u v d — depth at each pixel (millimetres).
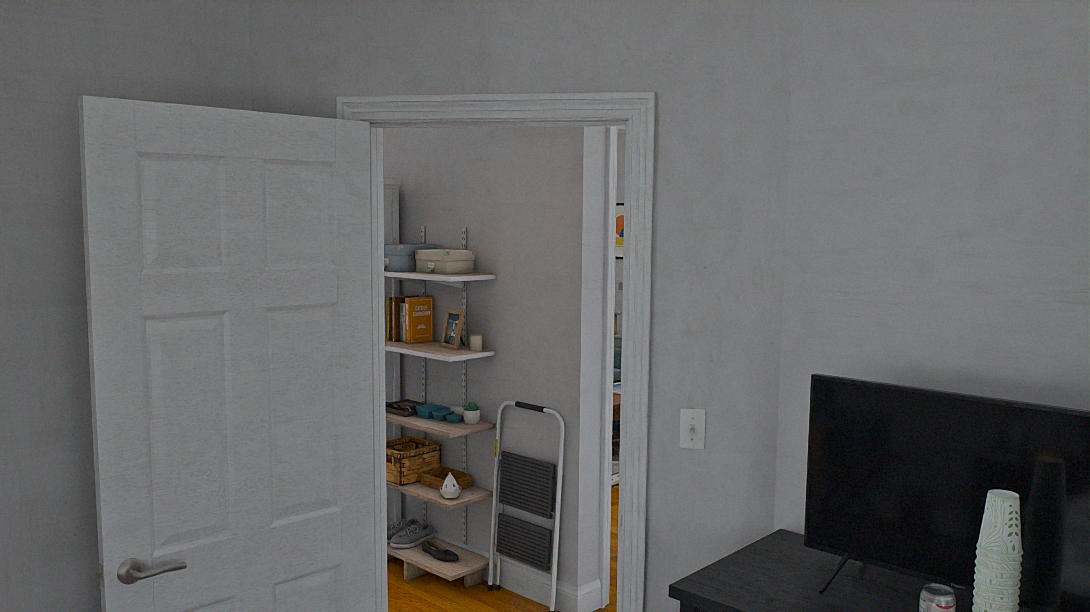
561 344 3955
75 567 2336
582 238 3828
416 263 4308
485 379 4319
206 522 2270
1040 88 1934
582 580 4014
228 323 2267
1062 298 1933
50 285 2239
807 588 2032
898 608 1930
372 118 2527
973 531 1866
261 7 2561
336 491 2539
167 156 2127
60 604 2315
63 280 2260
